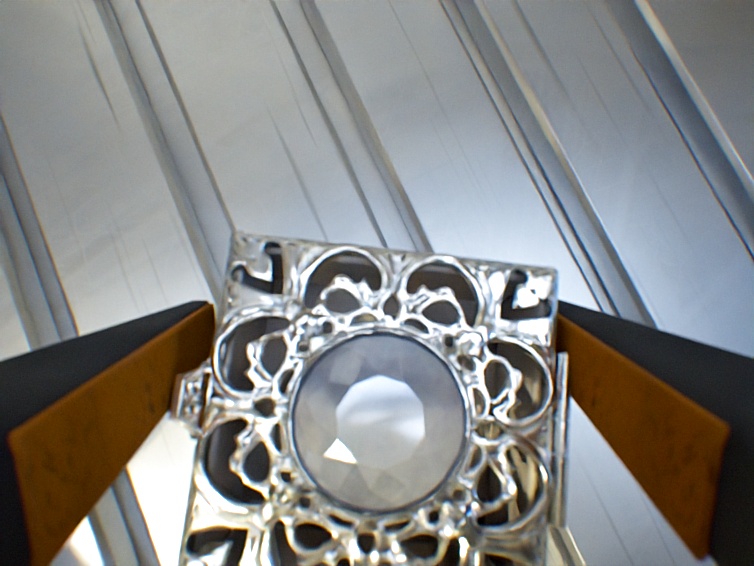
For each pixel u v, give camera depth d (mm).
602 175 129
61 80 127
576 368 84
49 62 128
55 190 122
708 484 51
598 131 131
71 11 131
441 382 82
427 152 128
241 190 124
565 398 86
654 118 133
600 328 83
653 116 133
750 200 132
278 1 147
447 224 125
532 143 140
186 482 112
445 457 80
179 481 112
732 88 135
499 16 136
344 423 78
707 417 51
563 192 135
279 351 115
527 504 86
